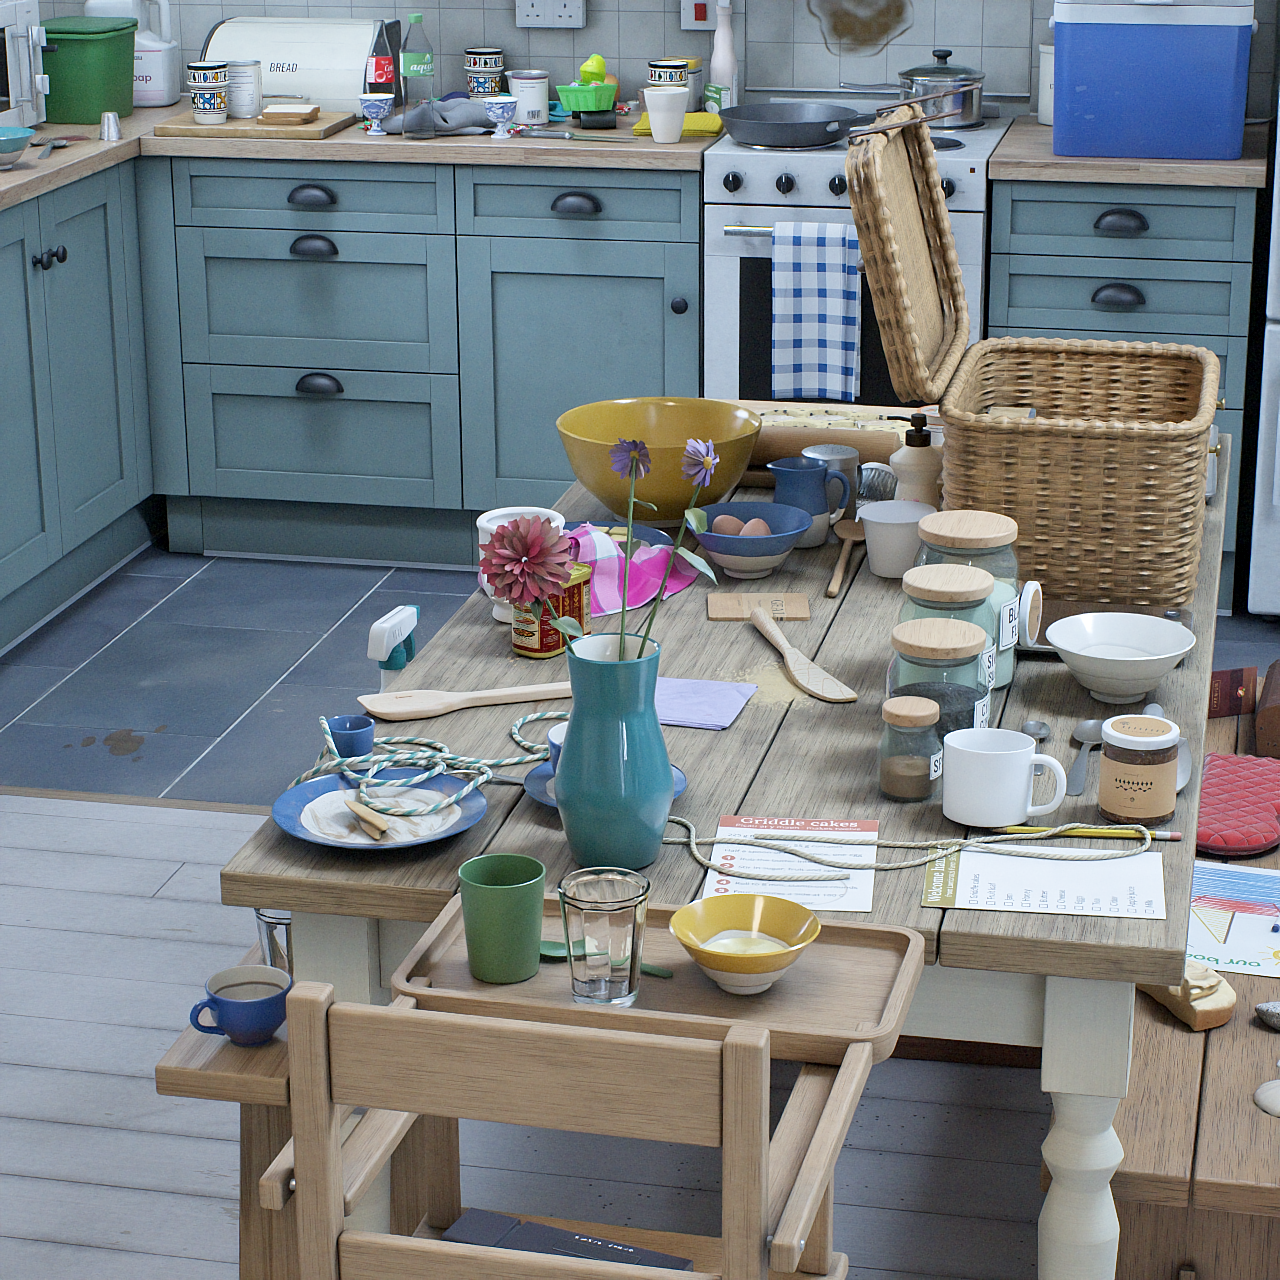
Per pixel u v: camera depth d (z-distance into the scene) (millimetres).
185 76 6378
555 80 6200
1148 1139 2706
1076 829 2633
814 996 2329
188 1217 3468
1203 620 3246
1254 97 5894
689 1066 1924
